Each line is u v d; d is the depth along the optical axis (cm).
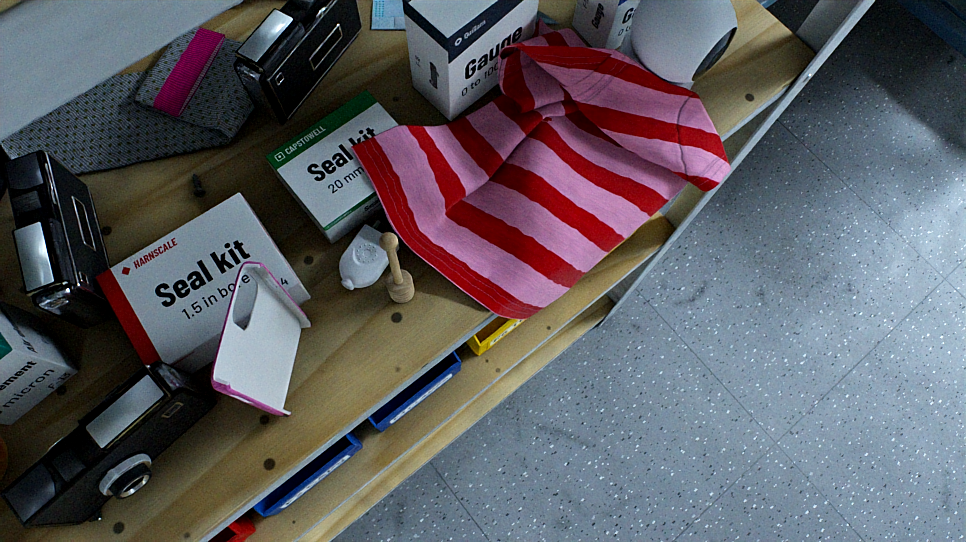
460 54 48.7
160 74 55.4
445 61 48.5
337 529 123.7
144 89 54.7
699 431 140.7
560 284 55.0
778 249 155.3
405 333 49.9
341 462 84.8
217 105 54.8
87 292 45.2
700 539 133.5
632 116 54.7
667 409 142.0
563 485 136.2
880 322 150.0
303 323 49.3
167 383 41.5
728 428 141.0
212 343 46.1
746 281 152.3
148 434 42.6
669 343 146.9
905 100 170.4
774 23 60.7
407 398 89.9
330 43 55.2
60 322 49.4
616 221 53.7
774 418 142.0
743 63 59.1
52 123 54.6
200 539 45.7
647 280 151.7
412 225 51.1
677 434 140.3
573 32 56.7
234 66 49.7
